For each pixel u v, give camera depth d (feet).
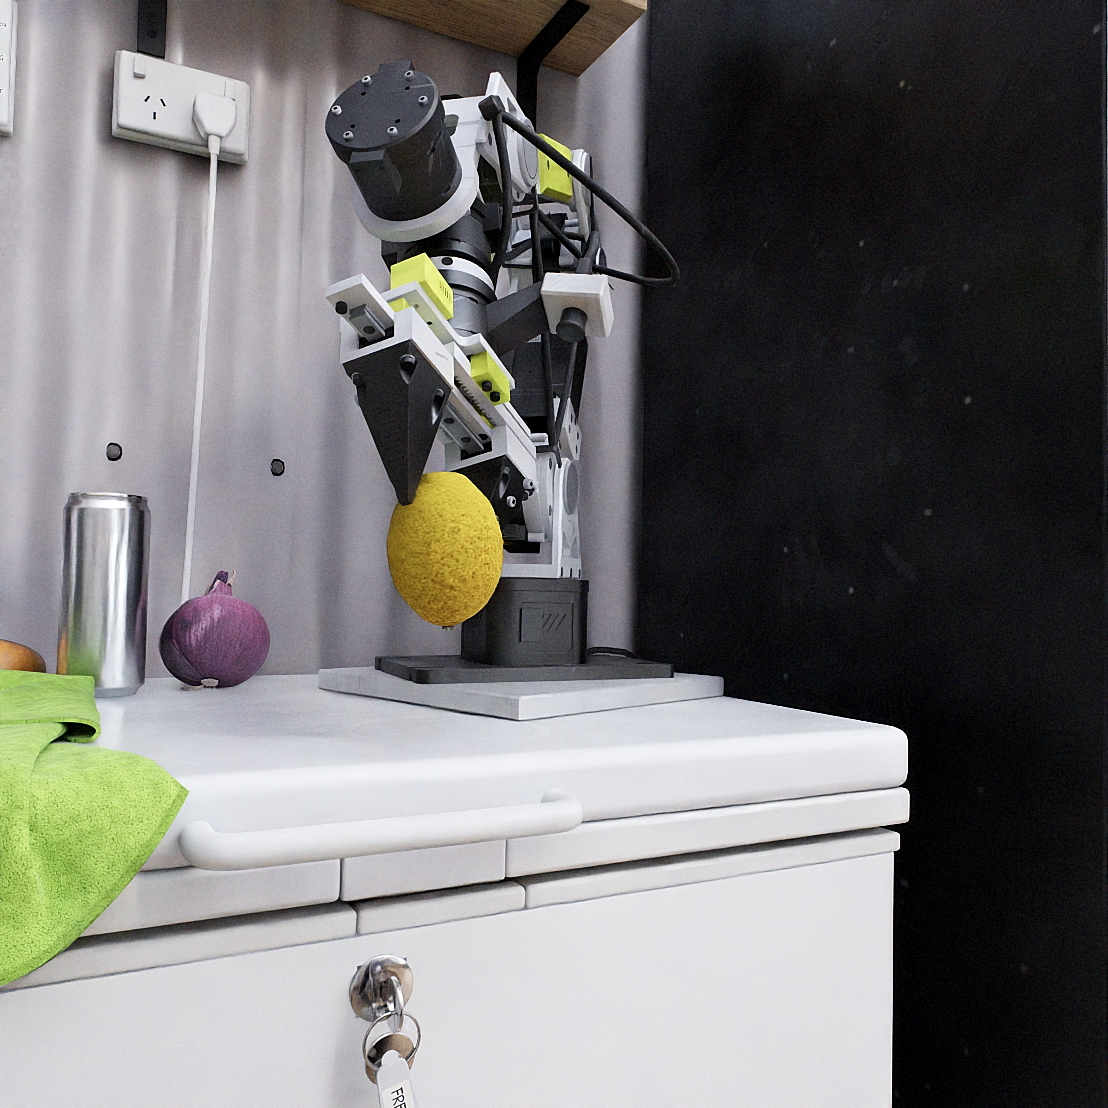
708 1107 1.703
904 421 2.490
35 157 2.824
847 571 2.652
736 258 3.154
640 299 3.786
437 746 1.585
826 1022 1.841
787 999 1.796
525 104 3.526
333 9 3.206
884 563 2.533
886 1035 1.916
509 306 1.709
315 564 3.131
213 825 1.293
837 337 2.721
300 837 1.243
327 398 3.168
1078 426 2.058
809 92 2.865
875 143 2.618
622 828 1.606
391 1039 1.372
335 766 1.401
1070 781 2.044
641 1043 1.640
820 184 2.807
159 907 1.261
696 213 3.369
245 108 2.985
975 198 2.318
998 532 2.226
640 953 1.643
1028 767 2.134
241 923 1.350
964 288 2.337
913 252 2.484
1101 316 2.021
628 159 3.772
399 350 1.434
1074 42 2.100
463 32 3.371
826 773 1.822
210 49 3.067
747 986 1.752
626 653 2.730
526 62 3.532
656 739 1.710
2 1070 1.192
